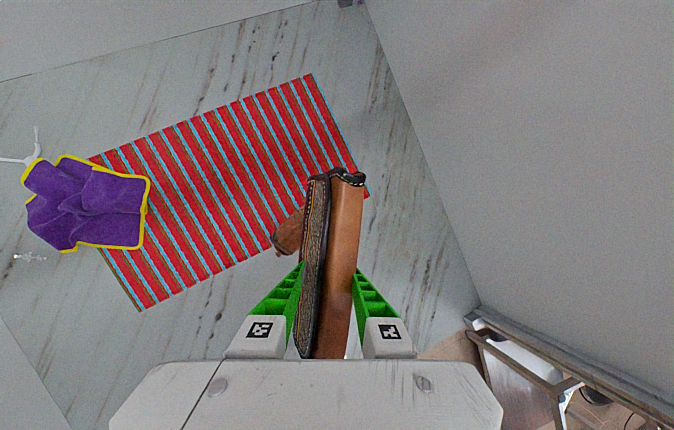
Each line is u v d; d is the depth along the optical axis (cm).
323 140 53.6
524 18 27.5
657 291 26.7
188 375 6.6
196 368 6.9
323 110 53.4
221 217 49.7
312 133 53.0
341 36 54.2
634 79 21.6
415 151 58.5
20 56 39.9
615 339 33.5
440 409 6.2
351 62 54.8
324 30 53.4
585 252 32.3
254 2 47.5
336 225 15.8
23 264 43.6
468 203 50.8
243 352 8.2
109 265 46.0
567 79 26.1
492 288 55.8
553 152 30.7
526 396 135.9
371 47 55.6
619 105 23.2
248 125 50.3
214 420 5.5
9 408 39.5
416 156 58.6
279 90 51.4
